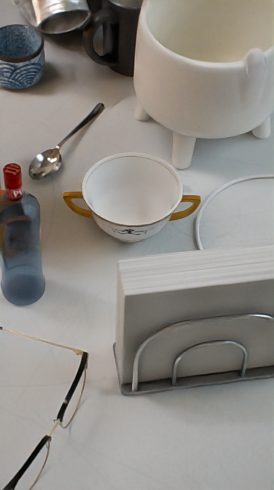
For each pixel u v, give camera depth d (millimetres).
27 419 811
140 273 750
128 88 1085
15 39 1087
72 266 918
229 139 1035
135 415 816
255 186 991
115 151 1020
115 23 1042
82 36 1041
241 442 801
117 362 845
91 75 1098
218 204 974
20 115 1053
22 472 731
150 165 945
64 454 791
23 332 868
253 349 820
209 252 765
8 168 782
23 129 1039
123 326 767
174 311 761
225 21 1024
